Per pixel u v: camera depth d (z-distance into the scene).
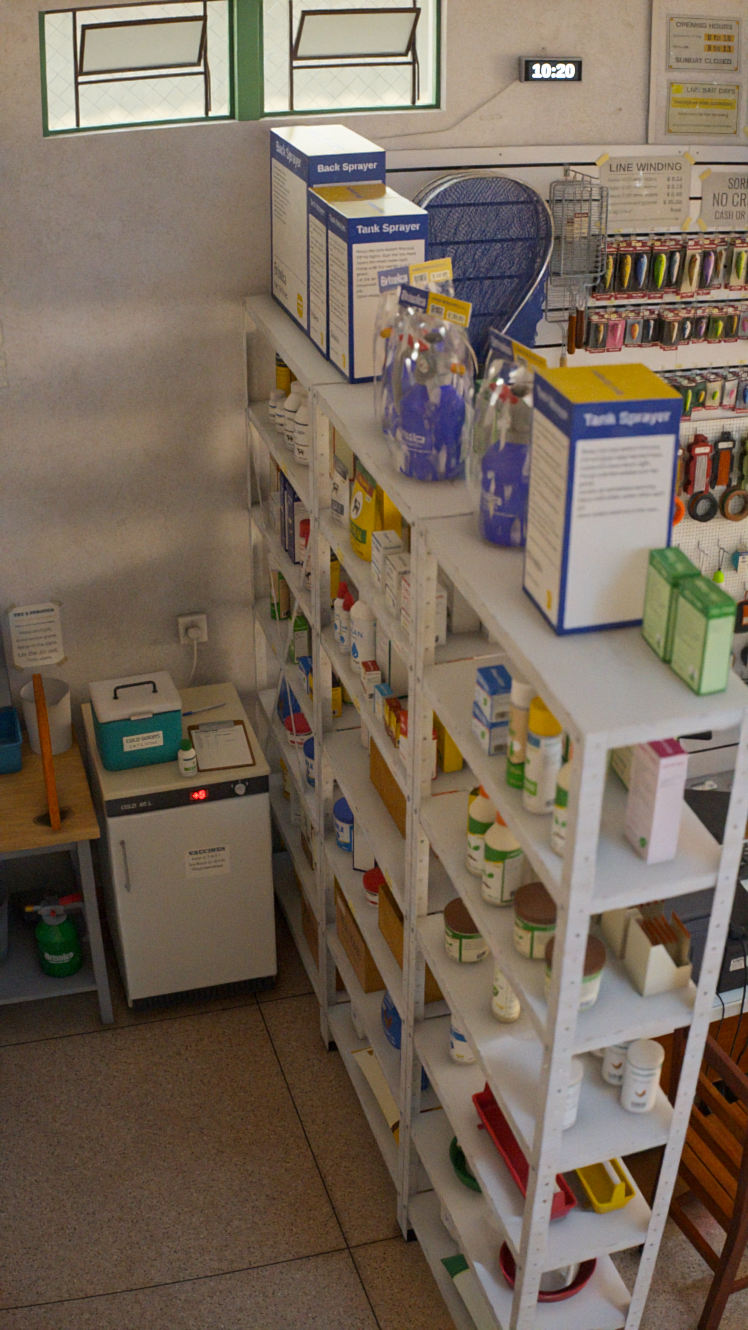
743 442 4.707
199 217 3.935
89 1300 3.518
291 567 3.973
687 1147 3.420
